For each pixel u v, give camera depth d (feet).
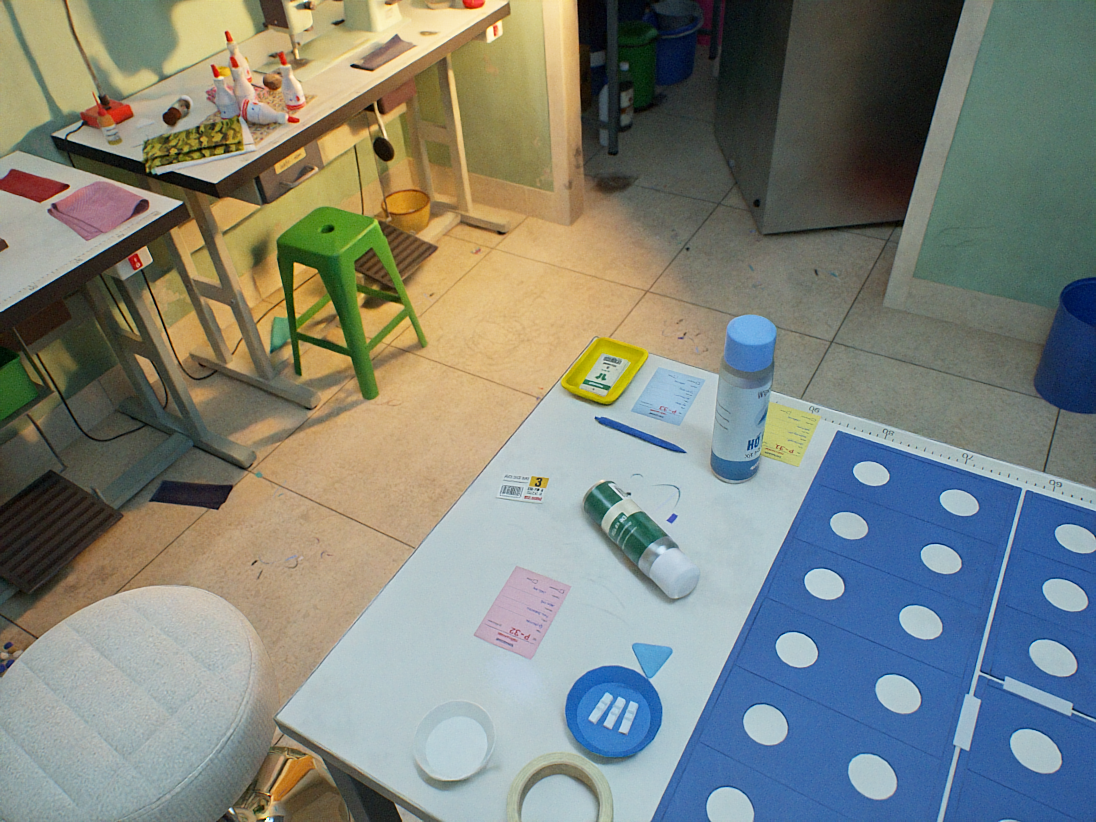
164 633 4.025
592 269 9.457
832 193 9.274
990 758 2.730
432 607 3.271
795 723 2.845
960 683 2.914
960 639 3.031
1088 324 7.523
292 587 6.603
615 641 3.115
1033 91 6.831
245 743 3.843
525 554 3.423
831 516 3.455
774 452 3.735
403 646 3.156
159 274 8.196
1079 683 2.893
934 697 2.883
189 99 7.037
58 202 5.869
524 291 9.238
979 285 8.029
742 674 2.981
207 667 3.893
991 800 2.641
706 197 10.404
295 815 5.249
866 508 3.473
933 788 2.674
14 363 5.483
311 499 7.248
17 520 6.794
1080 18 6.397
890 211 9.483
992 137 7.183
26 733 3.716
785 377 7.976
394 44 7.809
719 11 12.878
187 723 3.707
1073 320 6.921
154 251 8.071
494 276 9.480
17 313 5.208
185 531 7.083
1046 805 2.622
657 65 12.583
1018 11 6.556
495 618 3.211
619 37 11.547
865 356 8.116
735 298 8.905
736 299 8.891
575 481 3.689
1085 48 6.494
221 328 9.047
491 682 3.029
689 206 10.281
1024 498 3.459
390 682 3.055
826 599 3.180
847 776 2.713
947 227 7.839
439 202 10.405
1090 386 7.163
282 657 6.166
